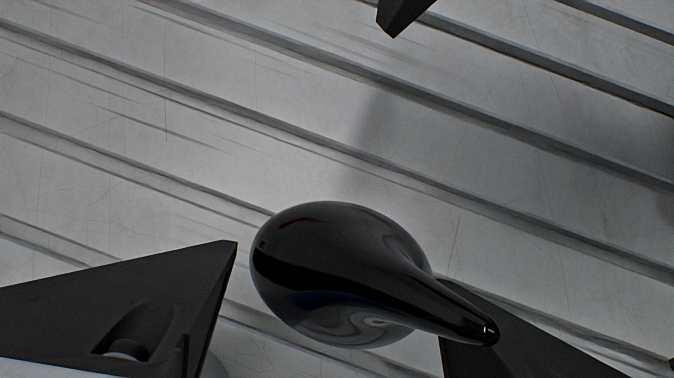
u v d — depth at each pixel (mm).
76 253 228
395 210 233
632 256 242
